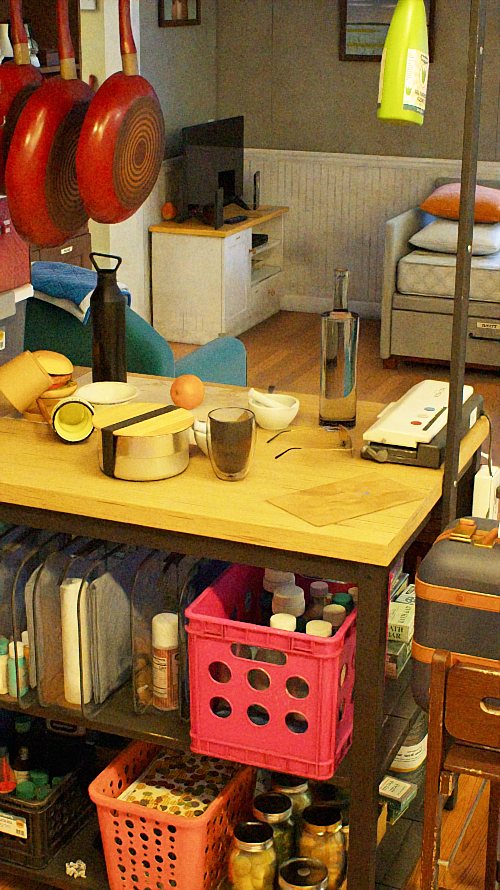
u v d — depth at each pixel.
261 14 7.010
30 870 2.591
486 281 6.015
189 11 6.773
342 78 6.949
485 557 1.998
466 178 2.180
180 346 6.697
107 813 2.455
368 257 7.184
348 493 2.270
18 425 2.609
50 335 3.968
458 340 2.269
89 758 2.692
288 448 2.491
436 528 2.860
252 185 7.313
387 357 6.289
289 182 7.226
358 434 2.571
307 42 6.962
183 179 6.530
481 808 2.952
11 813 2.573
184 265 6.629
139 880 2.488
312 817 2.456
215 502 2.229
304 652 2.167
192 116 6.994
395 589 2.753
